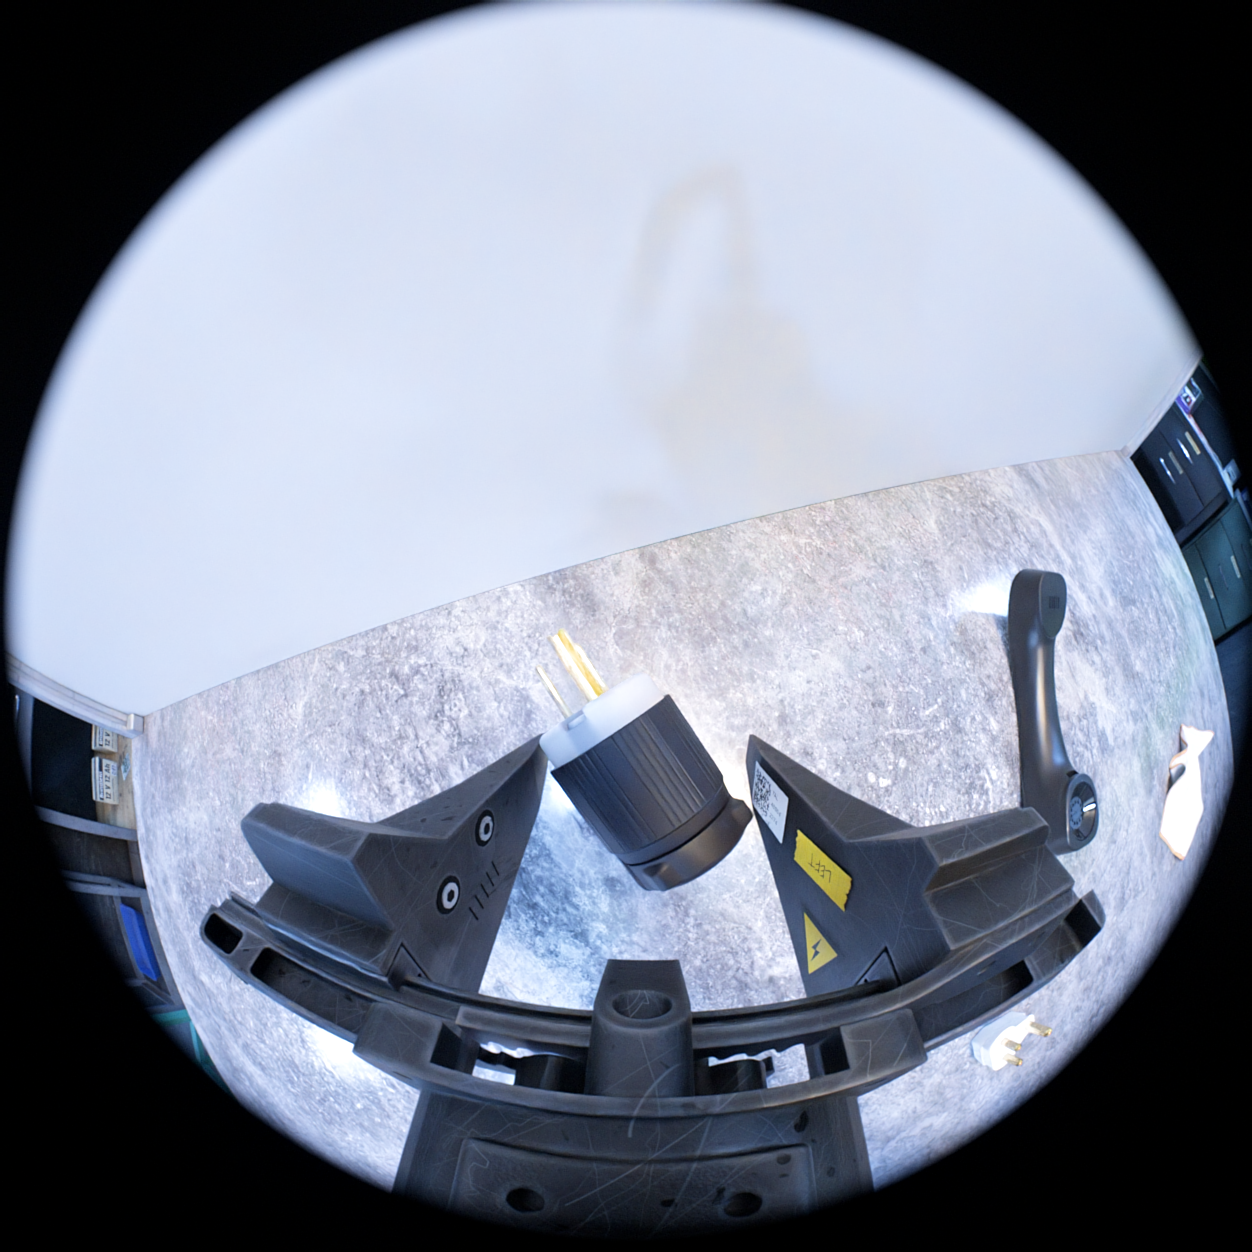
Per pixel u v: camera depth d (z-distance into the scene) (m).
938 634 0.245
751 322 0.140
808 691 0.234
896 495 0.292
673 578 0.265
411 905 0.052
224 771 0.210
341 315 0.089
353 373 0.109
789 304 0.134
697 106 0.056
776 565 0.267
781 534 0.277
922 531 0.278
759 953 0.175
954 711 0.223
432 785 0.216
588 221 0.091
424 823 0.069
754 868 0.196
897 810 0.202
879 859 0.052
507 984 0.169
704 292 0.124
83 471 0.055
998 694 0.225
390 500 0.169
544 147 0.064
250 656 0.226
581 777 0.098
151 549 0.112
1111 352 0.150
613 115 0.057
